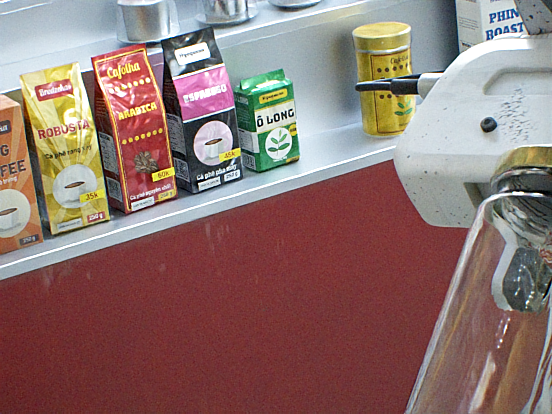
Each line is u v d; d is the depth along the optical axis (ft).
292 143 6.629
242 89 6.492
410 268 6.971
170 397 6.460
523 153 1.492
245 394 6.666
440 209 1.833
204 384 6.536
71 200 6.120
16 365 6.026
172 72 6.261
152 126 6.228
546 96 1.777
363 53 6.753
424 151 1.805
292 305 6.672
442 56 7.284
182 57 6.298
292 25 6.785
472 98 1.836
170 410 6.478
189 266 6.338
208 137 6.375
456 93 1.856
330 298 6.772
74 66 6.063
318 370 6.845
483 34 6.989
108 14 6.773
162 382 6.419
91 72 6.325
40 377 6.099
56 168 6.037
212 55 6.368
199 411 6.559
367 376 7.008
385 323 6.979
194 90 6.297
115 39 6.778
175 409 6.490
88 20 6.729
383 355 7.025
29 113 5.980
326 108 7.008
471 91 1.847
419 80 1.979
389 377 7.080
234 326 6.538
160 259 6.254
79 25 6.712
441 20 7.225
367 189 6.721
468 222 1.830
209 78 6.341
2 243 5.978
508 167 1.505
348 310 6.844
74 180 6.097
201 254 6.353
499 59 1.865
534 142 1.728
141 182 6.255
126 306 6.227
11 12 6.522
